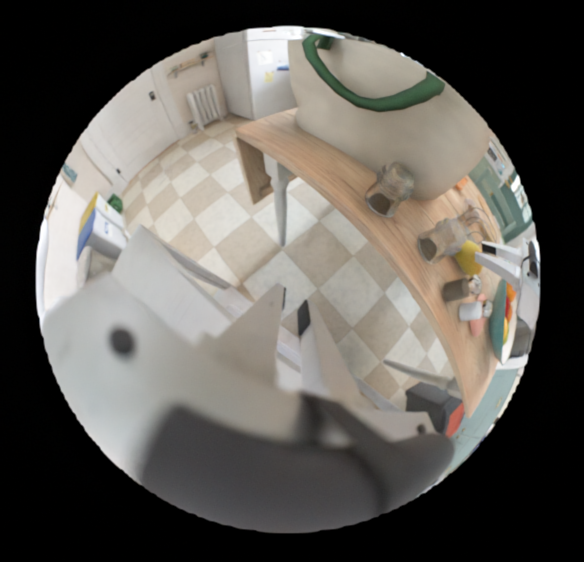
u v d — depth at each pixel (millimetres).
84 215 581
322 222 1067
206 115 1189
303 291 982
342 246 1037
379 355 908
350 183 263
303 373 78
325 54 71
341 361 82
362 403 55
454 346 206
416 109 97
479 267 177
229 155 1203
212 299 268
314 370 71
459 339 208
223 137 1273
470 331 210
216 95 961
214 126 1341
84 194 627
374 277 1002
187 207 1094
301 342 102
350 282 994
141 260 241
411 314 956
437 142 116
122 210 1123
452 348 206
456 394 275
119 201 1072
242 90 902
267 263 1011
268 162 411
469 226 262
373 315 957
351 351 916
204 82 732
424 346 910
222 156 1202
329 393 53
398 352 908
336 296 978
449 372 850
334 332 938
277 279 994
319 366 70
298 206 1089
